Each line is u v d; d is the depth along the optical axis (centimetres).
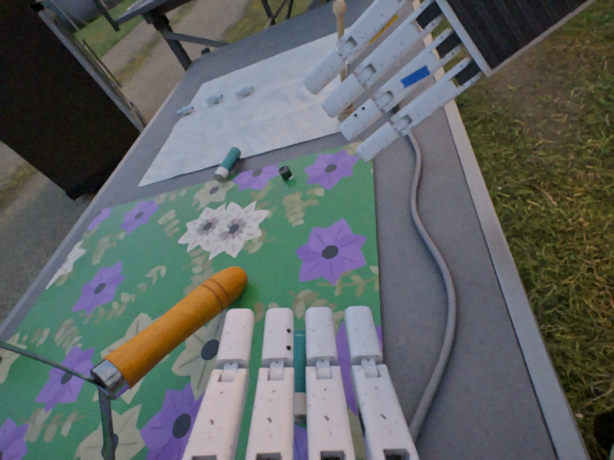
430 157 28.4
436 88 20.5
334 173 31.4
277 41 64.7
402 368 18.5
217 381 13.3
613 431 47.4
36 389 27.9
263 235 29.6
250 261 28.1
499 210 91.8
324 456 10.6
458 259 21.5
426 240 22.7
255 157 39.5
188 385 22.6
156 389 23.4
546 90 115.5
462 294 19.9
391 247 24.0
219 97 54.4
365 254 24.1
